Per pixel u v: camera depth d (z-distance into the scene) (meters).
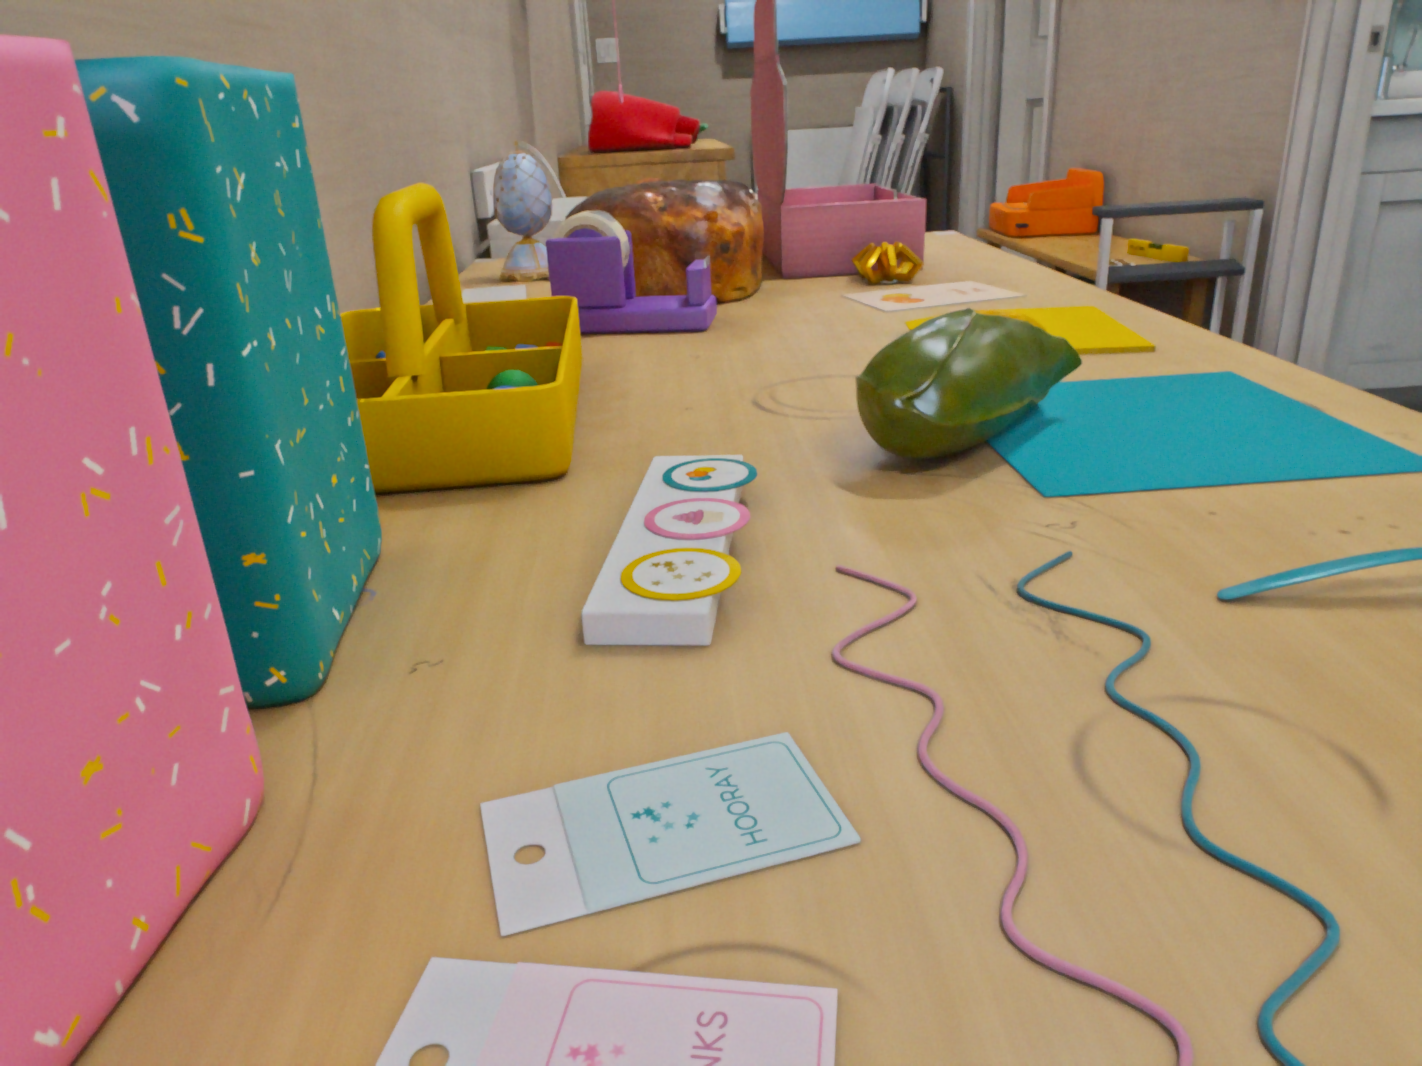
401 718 0.282
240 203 0.265
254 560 0.271
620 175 2.570
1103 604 0.323
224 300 0.248
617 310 0.753
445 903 0.214
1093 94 3.372
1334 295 2.421
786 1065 0.173
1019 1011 0.182
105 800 0.188
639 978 0.192
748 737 0.265
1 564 0.164
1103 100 3.301
